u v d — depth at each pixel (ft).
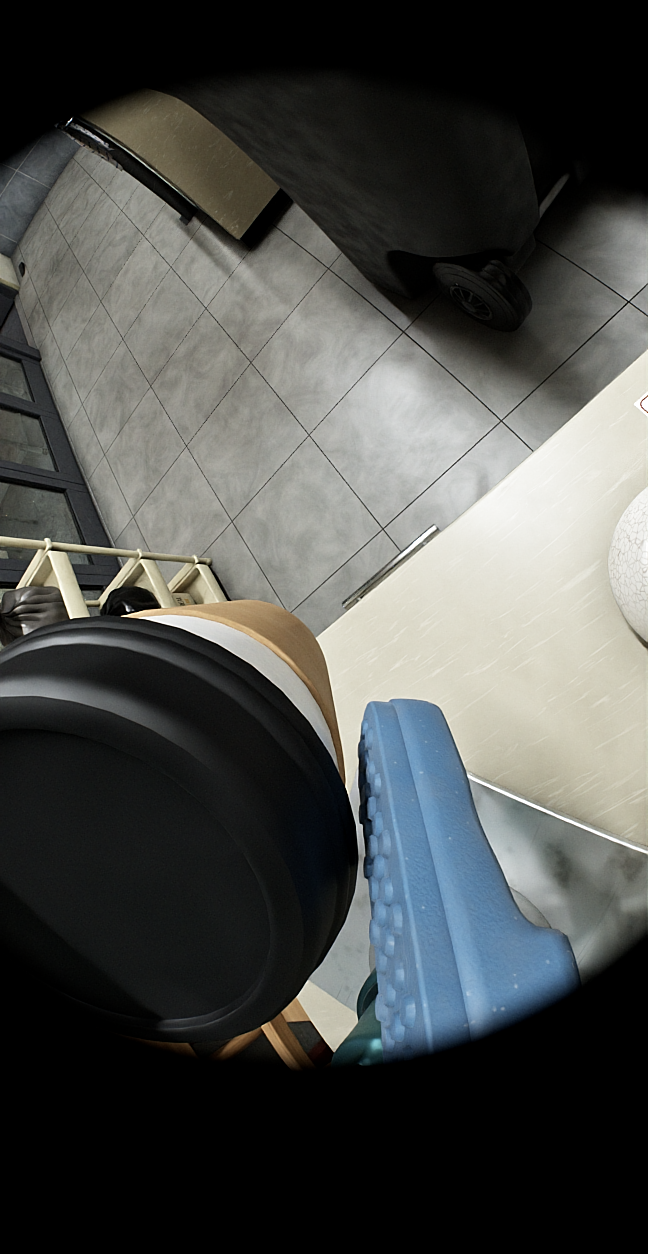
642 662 0.948
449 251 2.669
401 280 3.600
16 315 9.216
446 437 3.683
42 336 8.227
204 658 0.176
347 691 1.364
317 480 4.371
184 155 3.791
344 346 4.299
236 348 5.126
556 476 1.080
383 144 1.879
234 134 2.491
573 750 1.014
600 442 1.026
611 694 0.979
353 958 1.241
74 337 7.428
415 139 1.829
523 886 1.010
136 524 5.943
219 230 5.496
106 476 6.436
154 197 6.488
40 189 9.136
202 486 5.275
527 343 3.349
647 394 0.968
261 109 1.984
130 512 6.037
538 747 1.059
